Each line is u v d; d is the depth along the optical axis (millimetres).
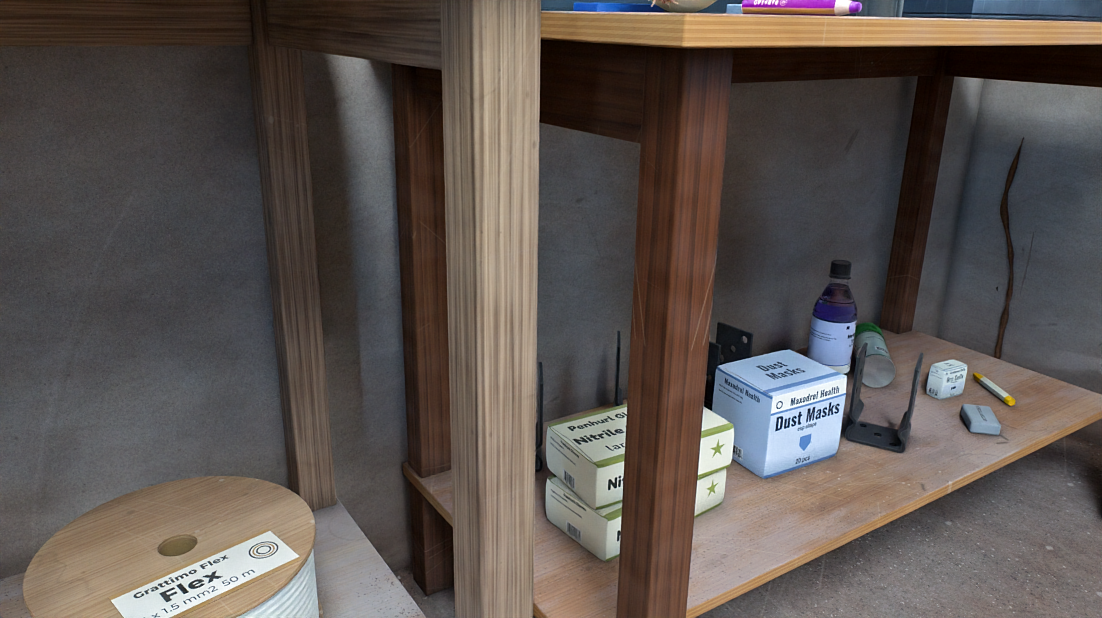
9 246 885
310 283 997
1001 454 1260
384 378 1180
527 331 584
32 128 866
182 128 945
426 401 1135
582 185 1278
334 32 727
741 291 1549
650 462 709
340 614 902
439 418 1155
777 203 1534
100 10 813
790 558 1009
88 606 731
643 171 654
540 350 1322
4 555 967
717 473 1090
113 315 960
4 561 969
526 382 596
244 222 1012
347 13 694
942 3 825
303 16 788
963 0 807
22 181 874
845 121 1574
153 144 933
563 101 750
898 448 1262
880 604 1237
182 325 1005
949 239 1888
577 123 738
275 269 981
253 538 828
